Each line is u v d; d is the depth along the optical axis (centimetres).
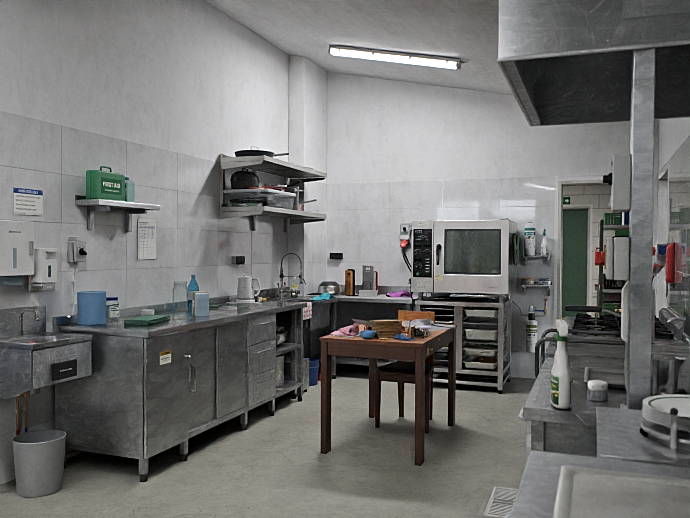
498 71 593.5
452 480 384.6
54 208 400.5
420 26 501.3
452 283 627.7
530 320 668.7
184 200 527.4
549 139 670.0
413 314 525.1
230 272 595.6
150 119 486.7
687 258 427.8
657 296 623.3
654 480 127.4
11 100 370.7
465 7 437.0
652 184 192.6
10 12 369.3
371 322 447.6
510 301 663.4
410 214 722.9
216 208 572.2
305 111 700.7
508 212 685.2
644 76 193.0
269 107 664.0
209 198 561.6
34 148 385.7
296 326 592.4
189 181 533.6
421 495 360.7
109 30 444.6
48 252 380.5
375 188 736.9
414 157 720.8
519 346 683.2
